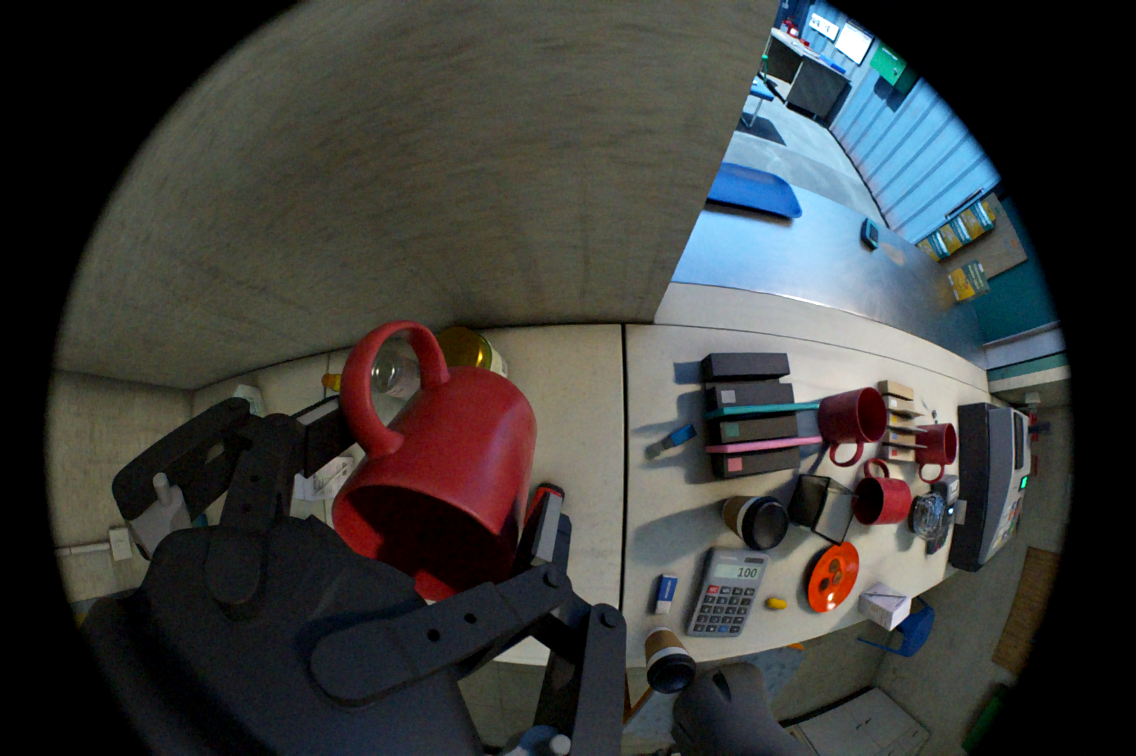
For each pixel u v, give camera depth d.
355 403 0.094
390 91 0.077
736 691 0.480
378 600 0.055
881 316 0.390
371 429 0.098
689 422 0.431
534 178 0.172
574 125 0.123
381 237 0.217
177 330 0.224
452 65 0.071
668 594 0.417
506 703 1.351
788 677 0.539
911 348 0.379
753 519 0.316
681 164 0.146
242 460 0.052
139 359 0.222
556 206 0.204
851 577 0.382
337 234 0.195
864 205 1.163
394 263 0.263
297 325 0.358
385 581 0.060
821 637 1.191
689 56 0.060
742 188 0.418
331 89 0.058
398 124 0.104
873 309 0.393
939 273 0.350
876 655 1.118
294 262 0.213
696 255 0.432
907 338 0.381
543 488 0.408
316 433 0.087
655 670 0.327
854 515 0.397
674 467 0.432
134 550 0.266
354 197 0.158
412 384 0.432
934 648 0.645
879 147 0.723
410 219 0.201
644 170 0.158
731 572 0.402
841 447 0.403
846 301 0.401
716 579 0.405
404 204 0.181
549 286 0.341
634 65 0.074
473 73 0.079
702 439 0.429
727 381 0.420
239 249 0.155
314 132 0.084
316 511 0.488
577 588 0.441
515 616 0.063
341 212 0.170
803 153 1.214
